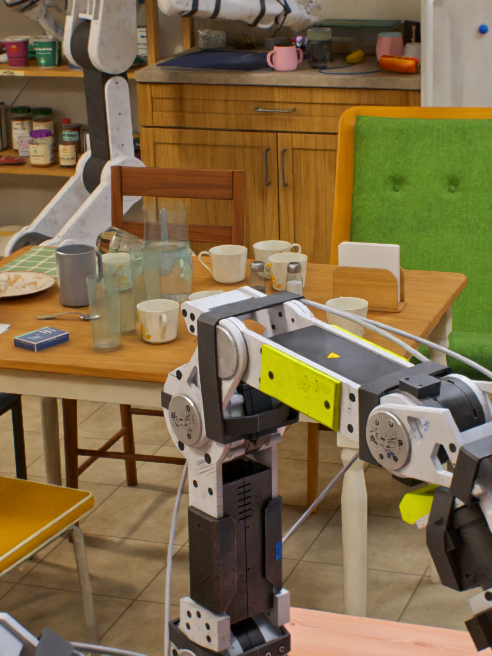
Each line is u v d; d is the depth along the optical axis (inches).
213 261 145.53
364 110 188.51
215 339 49.73
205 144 218.88
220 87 215.79
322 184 215.32
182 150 220.47
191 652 54.66
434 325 135.34
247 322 135.20
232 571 53.29
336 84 209.79
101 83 205.52
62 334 131.28
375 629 70.89
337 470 180.42
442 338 146.56
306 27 210.99
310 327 49.99
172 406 52.38
